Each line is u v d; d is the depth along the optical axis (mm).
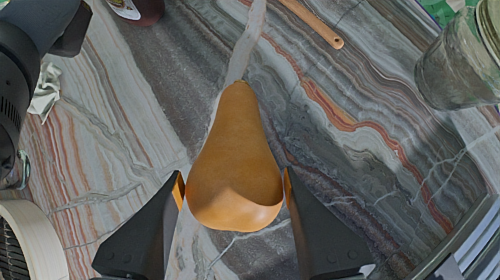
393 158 272
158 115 310
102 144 309
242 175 125
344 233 91
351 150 280
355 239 87
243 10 334
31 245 228
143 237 95
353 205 265
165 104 312
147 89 320
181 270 265
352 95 294
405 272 237
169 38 334
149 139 304
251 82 308
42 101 306
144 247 90
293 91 301
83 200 294
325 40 313
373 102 289
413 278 221
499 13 133
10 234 274
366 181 270
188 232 275
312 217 103
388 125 281
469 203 244
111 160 303
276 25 324
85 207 292
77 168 305
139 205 287
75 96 331
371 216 260
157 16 322
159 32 339
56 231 287
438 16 292
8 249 268
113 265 80
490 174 247
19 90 80
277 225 269
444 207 249
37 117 333
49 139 320
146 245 92
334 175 275
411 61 296
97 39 351
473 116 269
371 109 288
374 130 282
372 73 298
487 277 185
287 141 289
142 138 305
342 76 300
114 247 89
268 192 127
